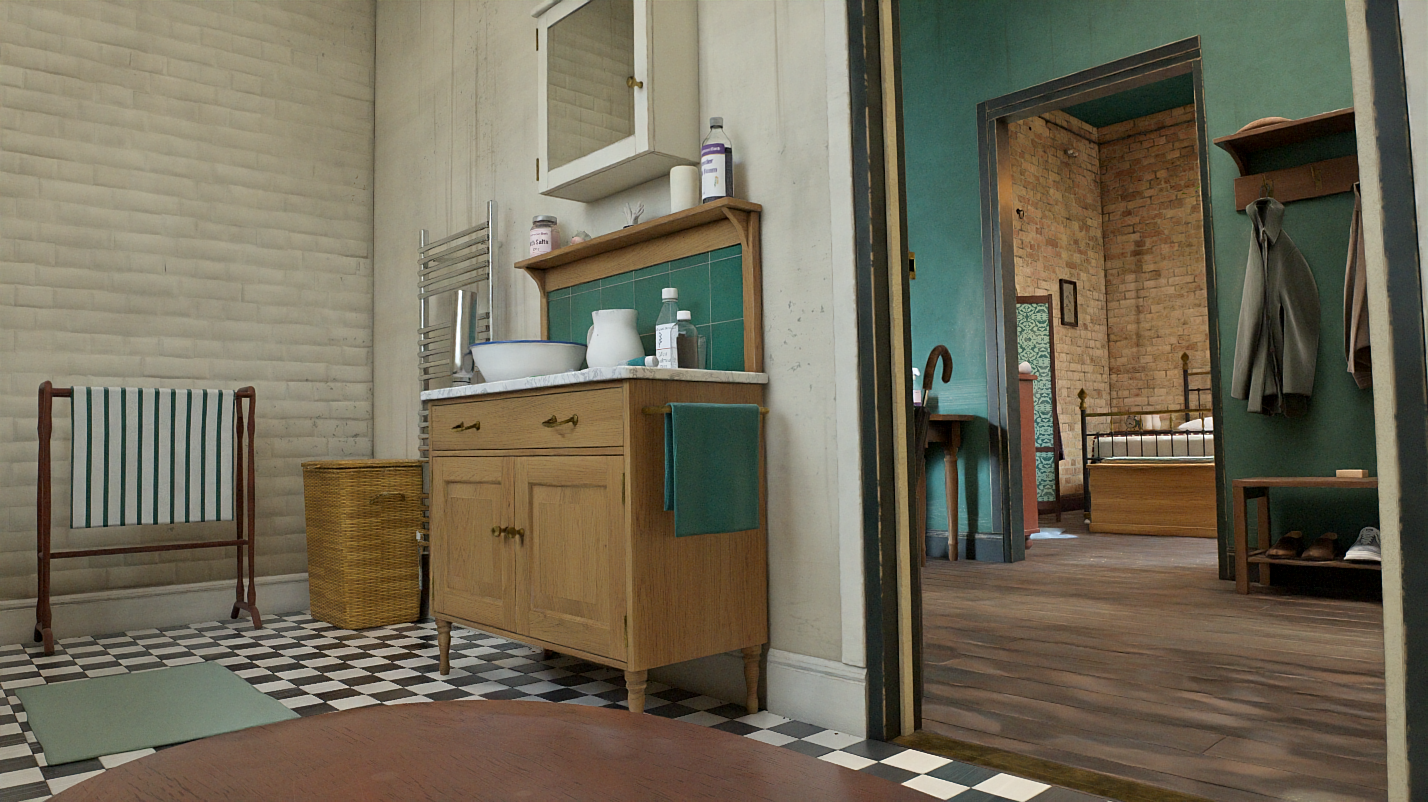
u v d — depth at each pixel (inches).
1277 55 147.92
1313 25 143.96
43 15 122.50
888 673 74.92
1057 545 209.93
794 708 81.12
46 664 105.25
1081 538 223.28
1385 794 59.31
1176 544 205.14
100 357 125.64
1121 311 332.28
